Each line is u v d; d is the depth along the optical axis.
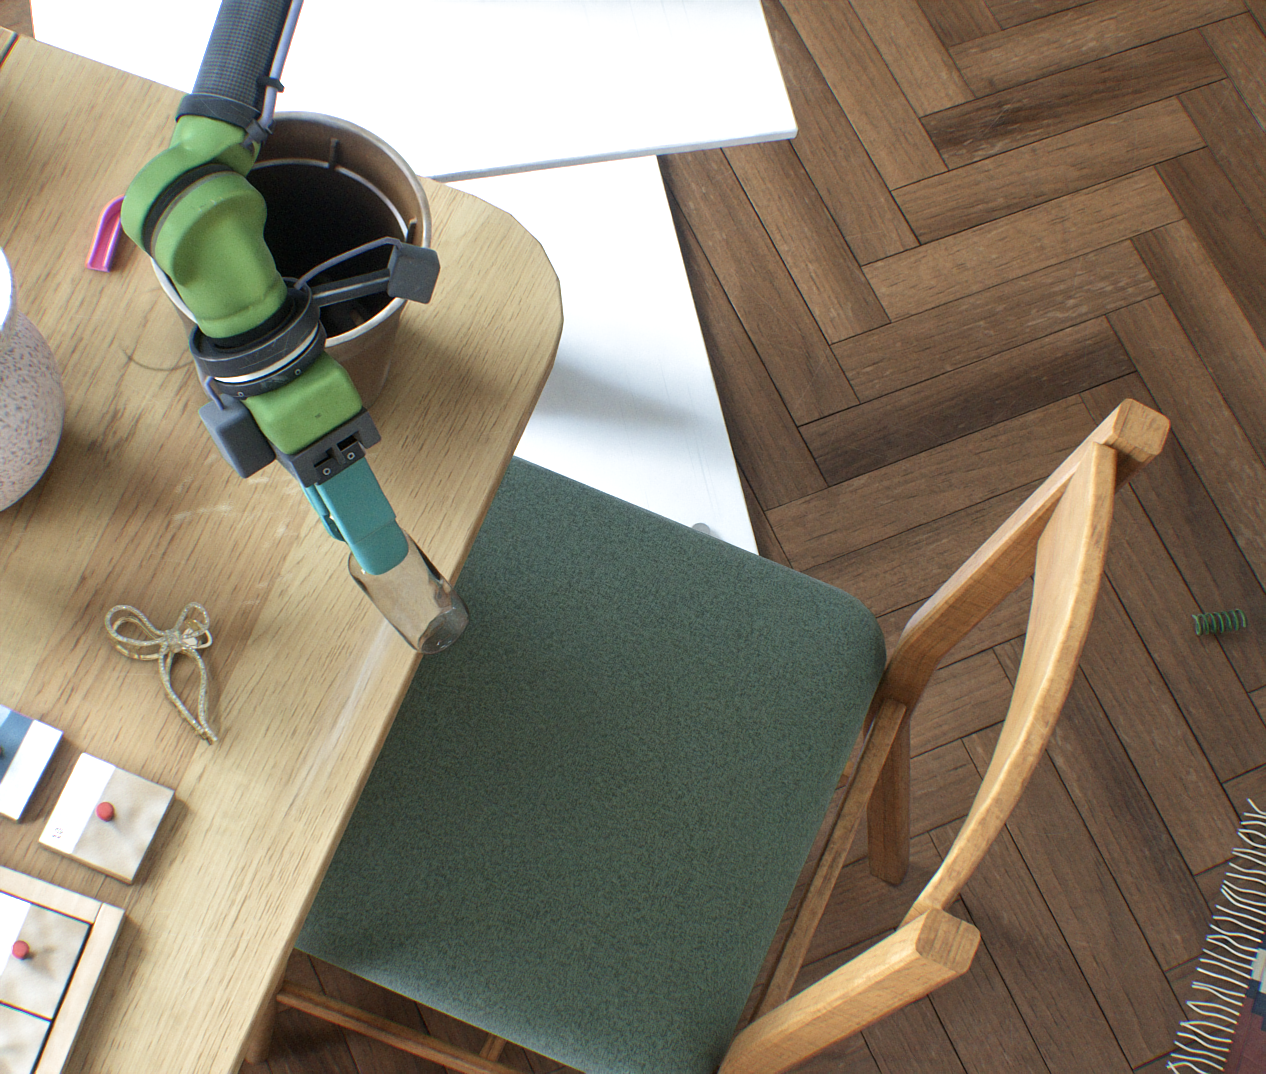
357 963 1.809
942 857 2.352
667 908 1.829
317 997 2.037
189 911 1.507
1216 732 2.425
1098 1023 2.298
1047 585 1.614
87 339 1.657
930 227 2.631
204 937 1.502
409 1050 2.042
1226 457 2.549
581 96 1.844
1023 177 2.666
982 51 2.729
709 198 2.623
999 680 2.429
